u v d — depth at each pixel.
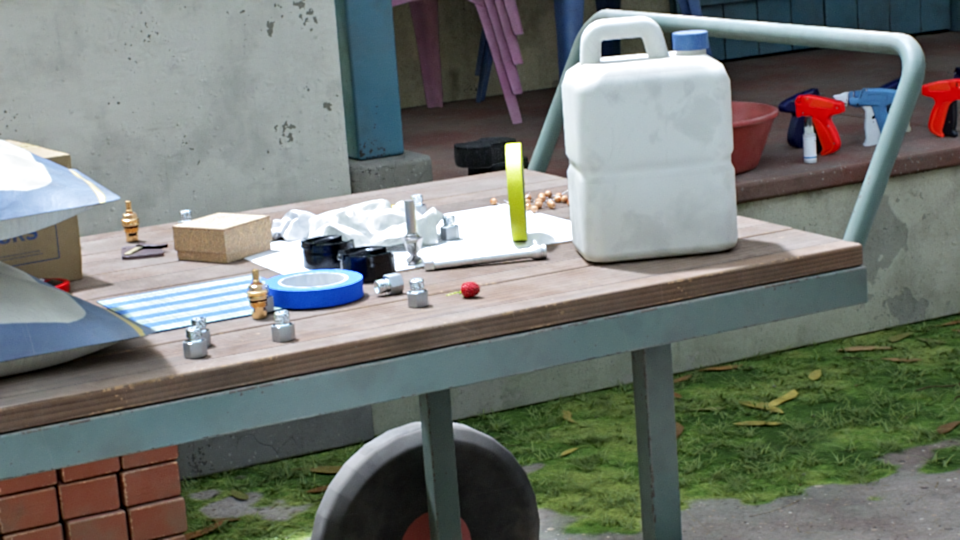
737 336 4.935
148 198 4.216
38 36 4.066
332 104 4.368
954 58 6.787
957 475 4.012
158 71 4.186
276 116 4.315
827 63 6.904
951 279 5.204
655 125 2.507
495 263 2.597
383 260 2.540
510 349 2.346
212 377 2.191
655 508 2.588
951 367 4.762
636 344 2.422
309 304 2.415
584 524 3.895
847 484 4.008
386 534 3.204
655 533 2.595
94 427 2.138
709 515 3.892
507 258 2.589
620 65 2.508
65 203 2.147
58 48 4.088
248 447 4.385
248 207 4.317
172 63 4.197
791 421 4.425
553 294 2.405
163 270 2.703
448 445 3.166
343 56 4.514
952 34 7.450
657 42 2.542
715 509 3.923
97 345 2.217
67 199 2.153
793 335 5.009
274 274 2.627
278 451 4.418
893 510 3.844
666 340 2.440
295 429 4.428
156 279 2.650
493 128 6.009
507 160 2.663
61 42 4.089
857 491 3.963
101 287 2.627
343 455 4.440
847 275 2.545
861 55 7.047
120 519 3.732
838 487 3.994
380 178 4.509
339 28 4.509
